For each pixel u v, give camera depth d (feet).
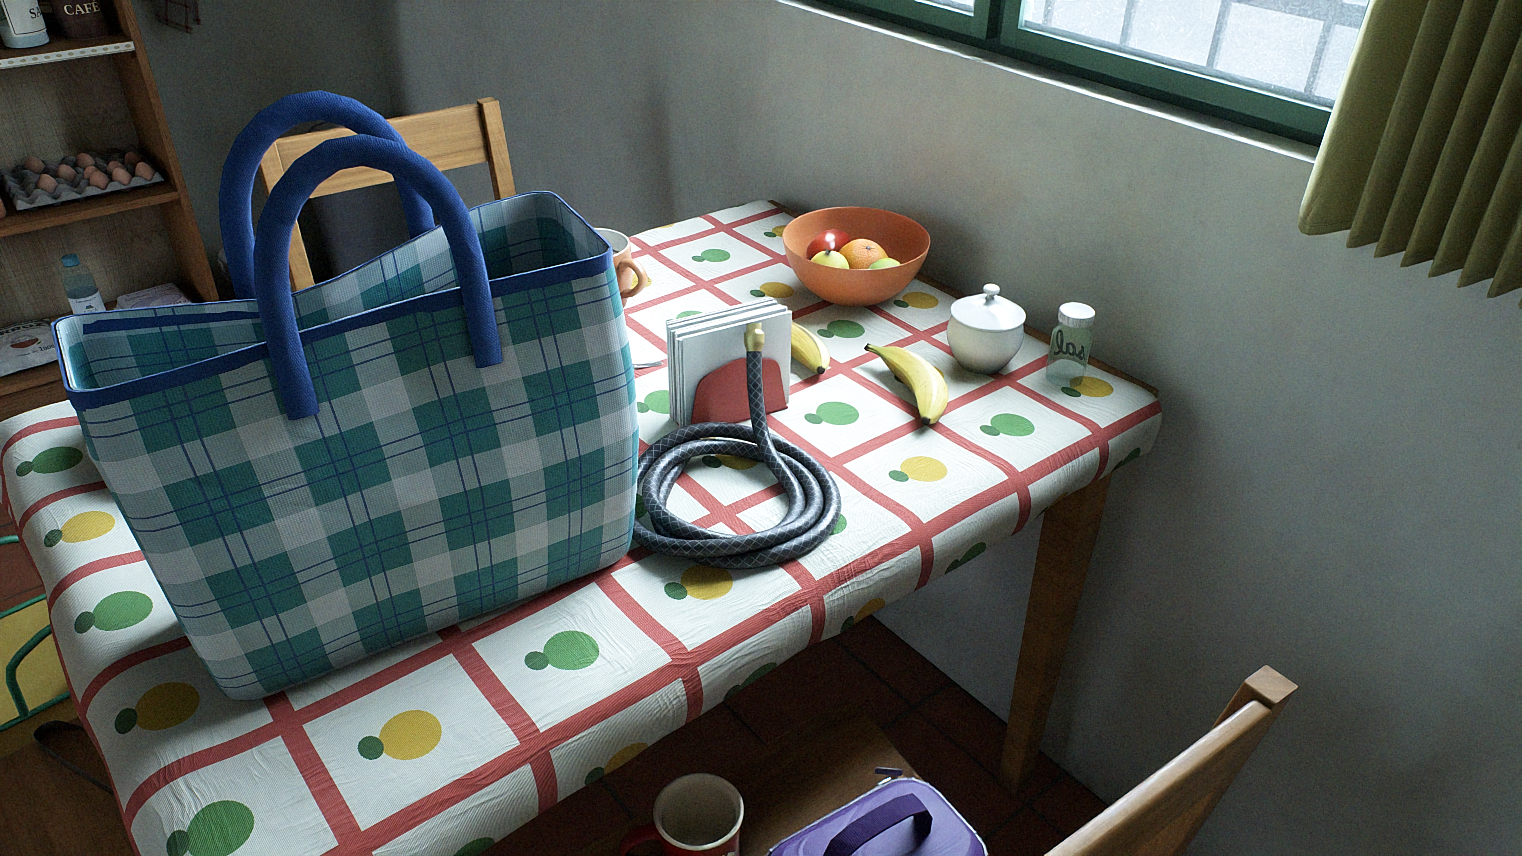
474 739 2.801
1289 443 4.089
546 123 7.891
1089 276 4.551
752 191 6.205
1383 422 3.778
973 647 6.047
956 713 6.099
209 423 2.475
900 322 4.734
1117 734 5.374
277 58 9.382
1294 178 3.729
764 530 3.371
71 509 3.535
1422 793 4.156
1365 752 4.292
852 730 4.111
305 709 2.883
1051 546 4.754
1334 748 4.400
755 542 3.328
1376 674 4.136
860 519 3.576
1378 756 4.252
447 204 2.545
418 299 2.646
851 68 5.235
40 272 8.869
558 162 7.953
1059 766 5.813
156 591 3.243
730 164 6.283
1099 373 4.398
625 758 3.030
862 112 5.280
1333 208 3.444
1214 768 2.384
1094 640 5.274
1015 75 4.495
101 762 3.930
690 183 6.679
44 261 8.852
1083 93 4.271
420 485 2.809
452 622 3.111
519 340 2.816
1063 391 4.283
